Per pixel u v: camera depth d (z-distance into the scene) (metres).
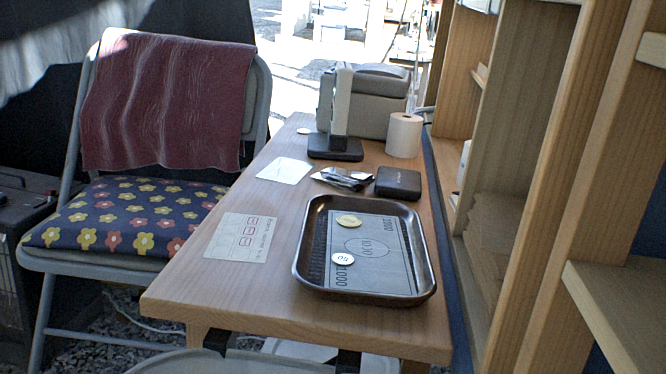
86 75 1.111
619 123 0.221
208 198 1.048
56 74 1.443
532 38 0.447
